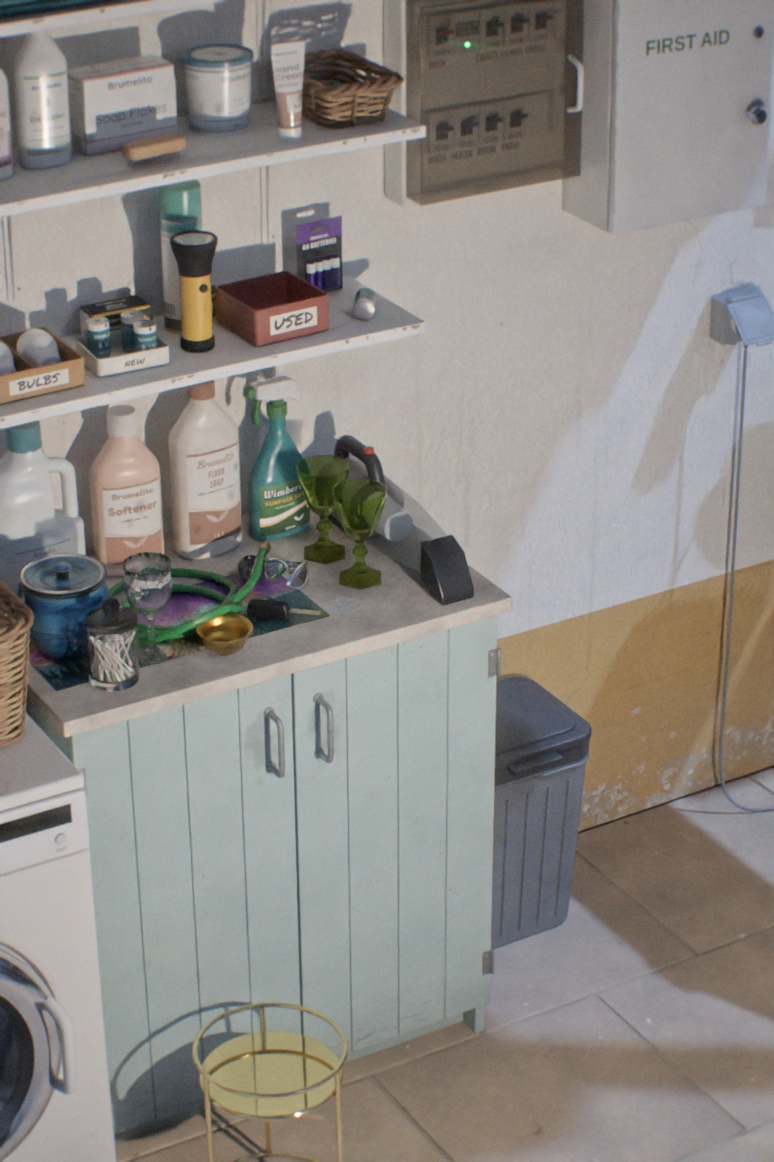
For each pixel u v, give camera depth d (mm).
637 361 4504
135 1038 3955
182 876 3866
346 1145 4106
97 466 3933
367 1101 4206
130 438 3922
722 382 4626
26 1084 3651
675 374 4561
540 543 4567
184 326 3824
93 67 3669
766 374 4673
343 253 4098
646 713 4883
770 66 4179
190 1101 4071
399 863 4081
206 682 3718
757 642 4956
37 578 3743
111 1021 3916
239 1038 3930
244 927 3972
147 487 3957
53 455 3985
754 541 4837
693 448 4658
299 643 3819
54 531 3888
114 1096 3985
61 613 3708
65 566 3736
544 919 4613
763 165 4261
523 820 4464
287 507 4103
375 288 4158
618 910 4688
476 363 4327
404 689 3932
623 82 4043
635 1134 4120
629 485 4617
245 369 3806
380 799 4002
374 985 4168
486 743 4066
